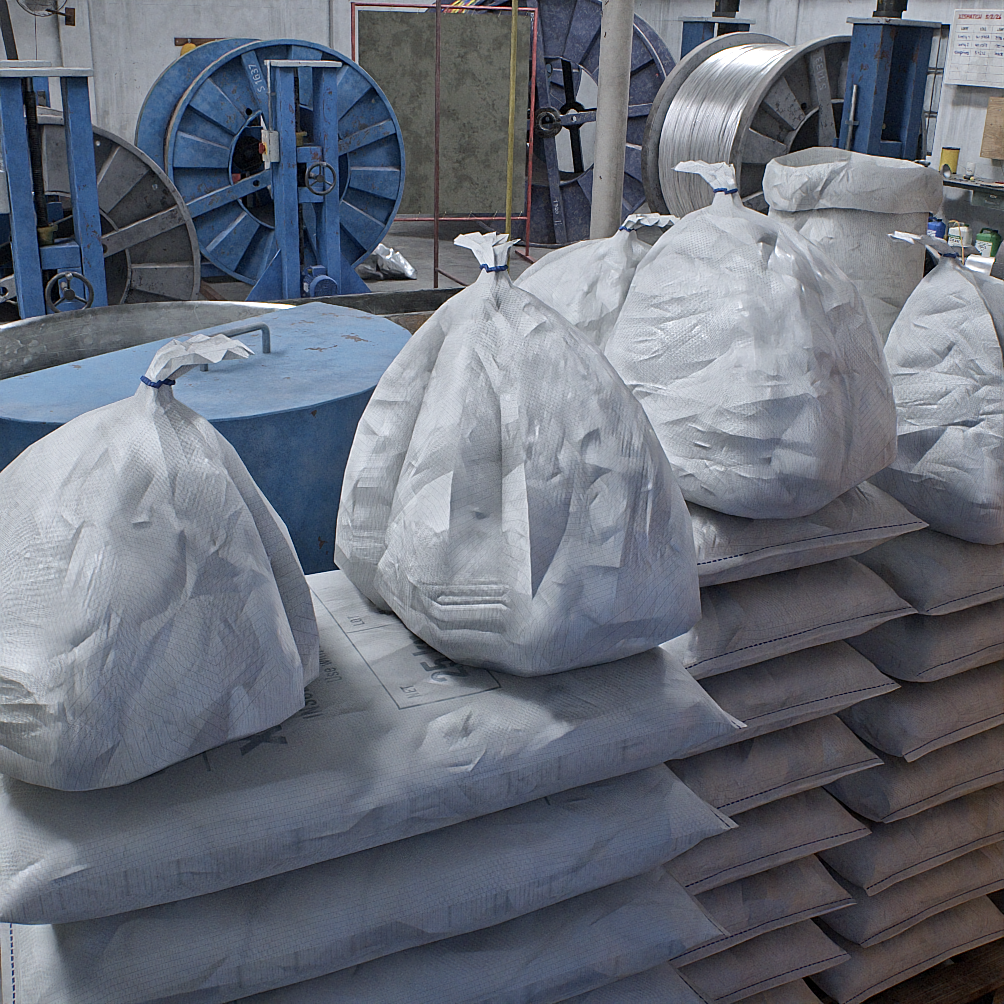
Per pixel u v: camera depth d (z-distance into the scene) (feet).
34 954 3.211
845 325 4.972
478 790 3.444
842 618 5.428
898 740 6.018
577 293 5.974
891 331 5.974
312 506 4.874
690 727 3.774
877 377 5.034
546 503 3.509
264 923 3.334
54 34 39.197
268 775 3.220
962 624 6.052
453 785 3.395
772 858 5.790
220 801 3.129
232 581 3.107
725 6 22.936
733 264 4.904
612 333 5.324
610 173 19.316
